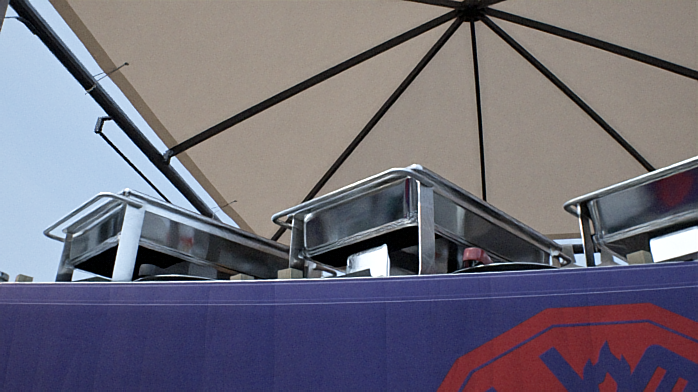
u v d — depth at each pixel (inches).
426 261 42.65
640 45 109.31
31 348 42.59
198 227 54.50
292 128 131.28
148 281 46.22
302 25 109.12
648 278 37.11
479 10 122.89
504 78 132.67
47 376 41.24
